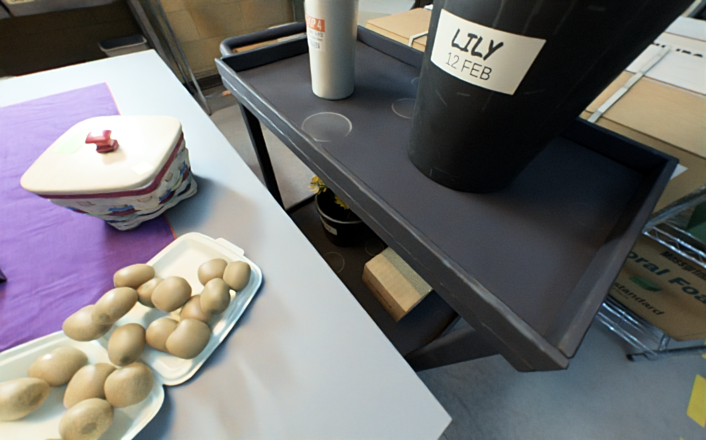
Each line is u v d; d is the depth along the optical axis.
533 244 0.333
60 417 0.292
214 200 0.536
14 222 0.489
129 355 0.310
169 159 0.454
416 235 0.292
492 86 0.254
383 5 1.562
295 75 0.621
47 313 0.387
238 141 1.807
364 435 0.310
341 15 0.428
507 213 0.365
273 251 0.464
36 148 0.625
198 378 0.341
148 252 0.449
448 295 0.297
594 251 0.329
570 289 0.296
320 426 0.314
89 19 1.578
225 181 0.572
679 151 0.464
